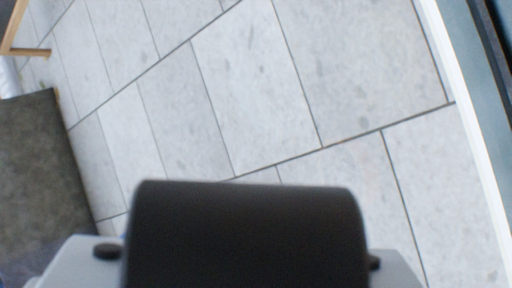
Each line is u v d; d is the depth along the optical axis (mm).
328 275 96
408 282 124
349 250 99
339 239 100
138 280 97
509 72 430
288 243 100
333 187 114
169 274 98
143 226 102
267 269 97
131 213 105
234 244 100
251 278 97
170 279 97
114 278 125
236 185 113
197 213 104
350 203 107
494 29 433
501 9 432
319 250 99
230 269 98
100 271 128
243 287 96
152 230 102
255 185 114
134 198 108
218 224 103
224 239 101
